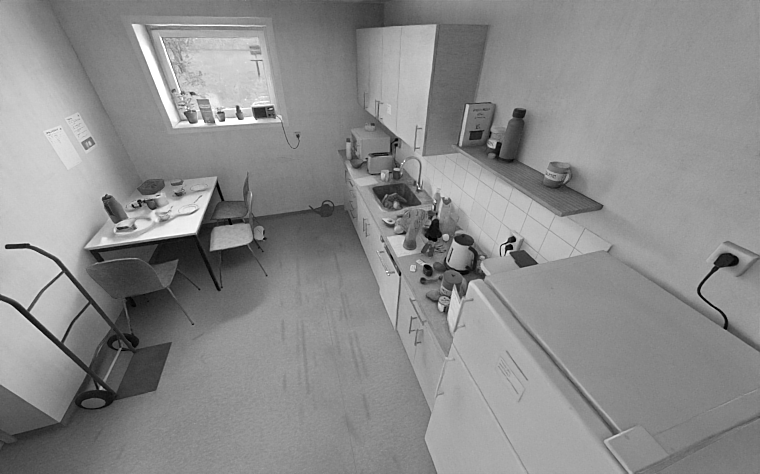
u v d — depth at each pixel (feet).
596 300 2.892
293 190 12.469
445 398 4.346
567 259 3.418
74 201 7.272
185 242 11.412
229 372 7.047
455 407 4.037
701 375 2.258
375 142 10.367
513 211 5.209
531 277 3.162
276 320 8.331
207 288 9.362
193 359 7.323
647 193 3.175
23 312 4.757
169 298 9.001
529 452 2.595
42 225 6.279
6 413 5.403
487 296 2.946
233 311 8.593
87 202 7.707
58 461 5.568
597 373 2.267
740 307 2.615
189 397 6.559
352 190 10.598
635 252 3.386
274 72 9.776
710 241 2.740
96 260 7.689
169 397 6.556
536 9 4.140
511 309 2.839
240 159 11.115
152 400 6.501
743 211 2.504
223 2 8.465
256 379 6.908
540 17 4.099
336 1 9.166
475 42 5.144
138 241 7.537
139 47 8.471
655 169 3.070
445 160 7.276
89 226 7.638
